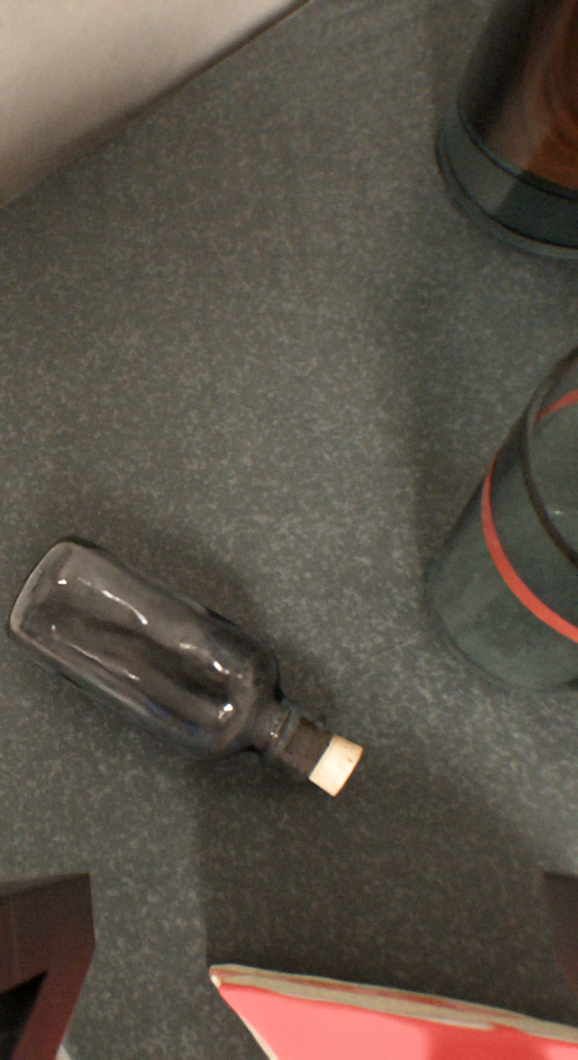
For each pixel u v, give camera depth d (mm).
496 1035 203
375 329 330
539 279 330
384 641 297
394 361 326
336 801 284
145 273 345
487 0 366
